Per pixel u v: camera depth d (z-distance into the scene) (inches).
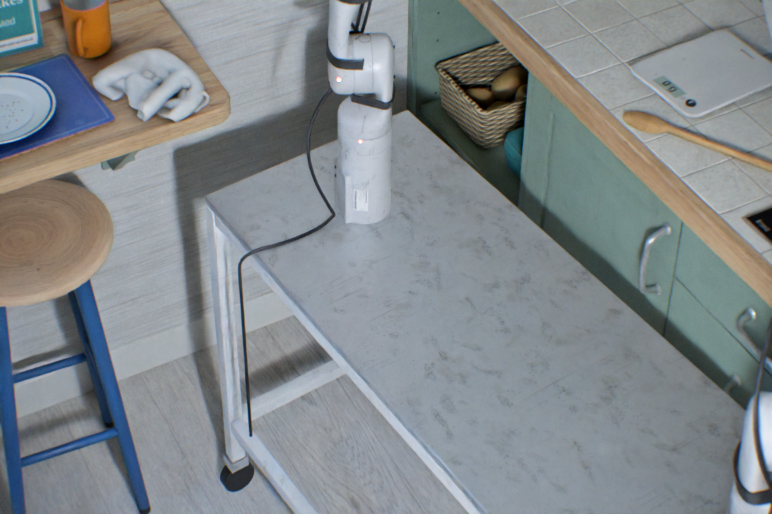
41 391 129.80
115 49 105.94
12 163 96.78
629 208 103.56
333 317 96.88
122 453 118.60
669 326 102.75
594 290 98.51
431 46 126.77
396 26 126.28
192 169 124.54
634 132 99.69
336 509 122.76
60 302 125.86
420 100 129.64
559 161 110.42
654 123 99.67
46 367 122.04
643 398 91.52
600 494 86.14
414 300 97.97
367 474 125.41
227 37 118.73
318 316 96.96
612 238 106.79
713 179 96.04
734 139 99.04
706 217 93.35
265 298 136.31
